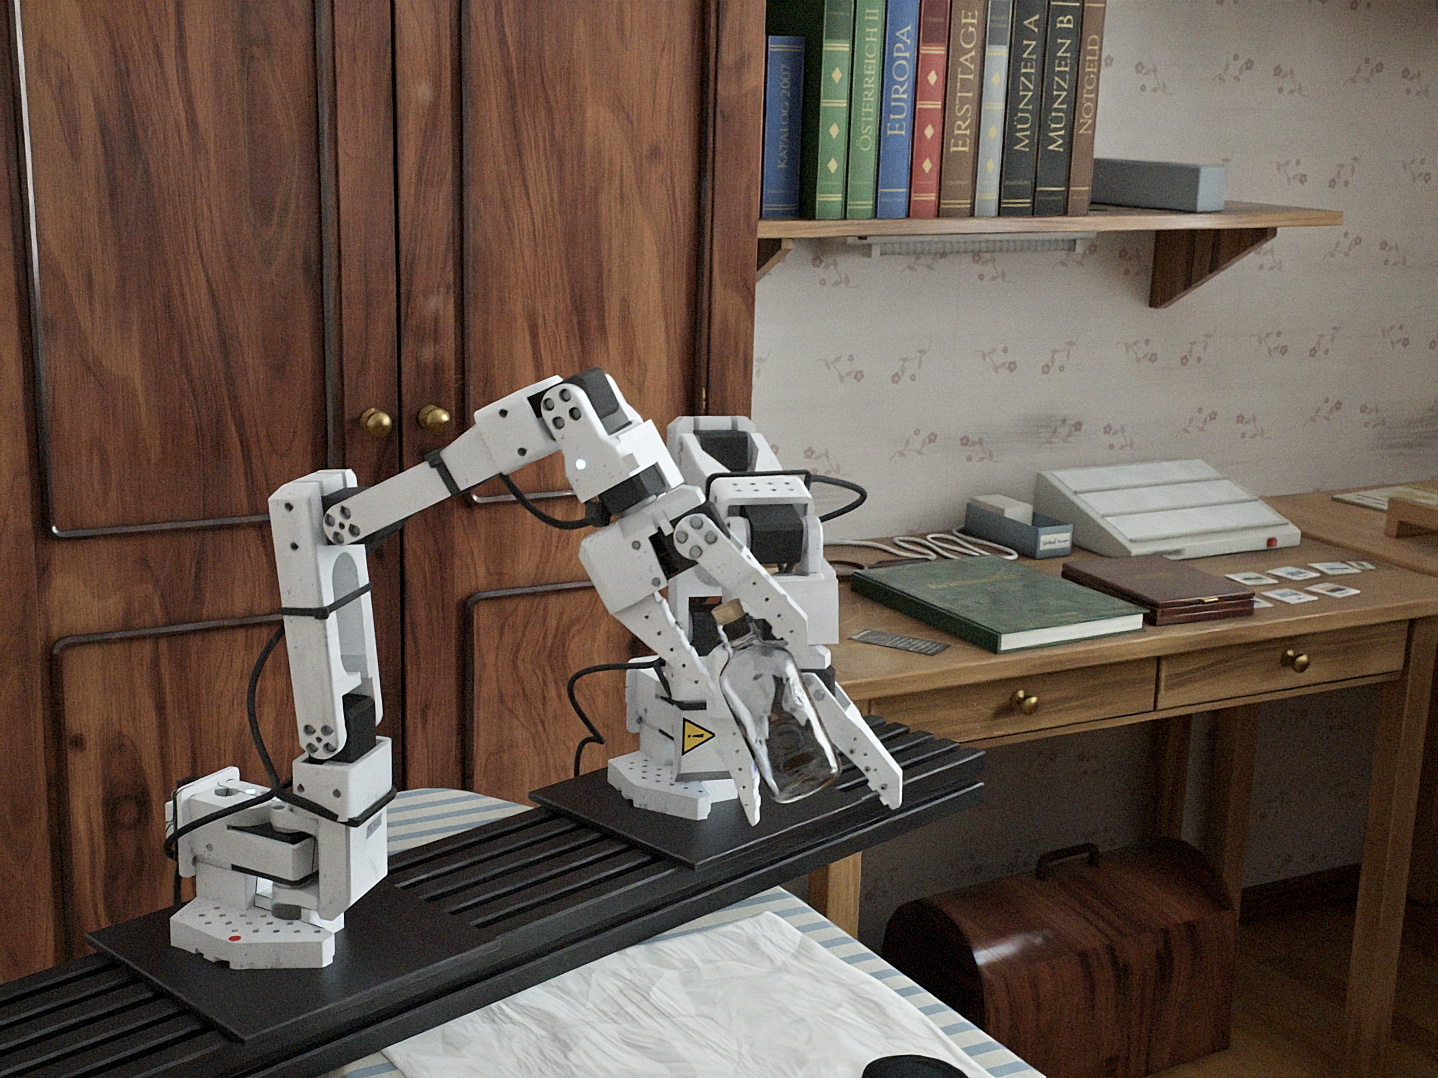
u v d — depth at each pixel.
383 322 1.857
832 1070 1.023
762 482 1.078
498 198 1.888
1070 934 2.670
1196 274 2.812
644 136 1.948
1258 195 2.961
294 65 1.765
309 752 0.997
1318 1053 2.869
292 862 1.022
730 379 2.057
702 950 1.154
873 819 1.319
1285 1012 2.989
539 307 1.935
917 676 2.135
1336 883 3.394
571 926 1.114
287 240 1.798
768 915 1.202
